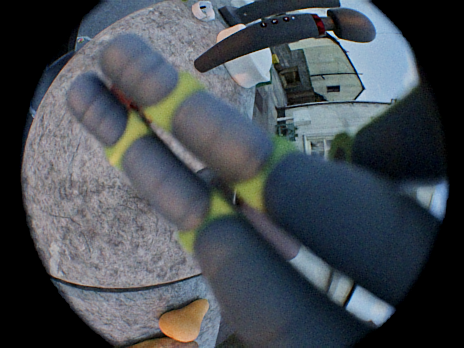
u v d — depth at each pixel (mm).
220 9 212
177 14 119
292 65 5243
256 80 291
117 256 85
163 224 147
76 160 61
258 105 2931
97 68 58
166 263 139
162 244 140
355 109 2815
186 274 163
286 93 7249
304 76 5696
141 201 125
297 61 4898
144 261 113
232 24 266
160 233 141
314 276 2453
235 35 122
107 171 92
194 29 166
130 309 62
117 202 100
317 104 3589
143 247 117
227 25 267
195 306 137
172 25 122
